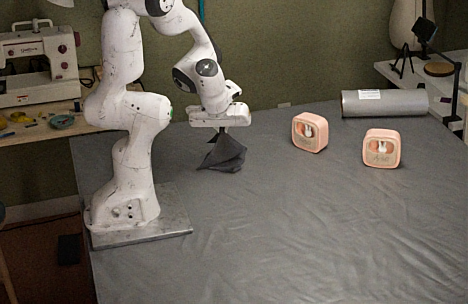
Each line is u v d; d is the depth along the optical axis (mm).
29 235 3935
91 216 2403
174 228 2367
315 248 2282
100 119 2288
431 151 2773
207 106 2555
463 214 2419
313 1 4079
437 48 4398
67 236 3804
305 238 2328
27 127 3297
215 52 2574
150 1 2189
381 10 4211
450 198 2500
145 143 2312
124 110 2268
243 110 2609
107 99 2261
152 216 2410
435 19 4325
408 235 2328
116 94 2266
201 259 2252
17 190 3997
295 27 4104
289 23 4086
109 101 2265
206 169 2705
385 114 2994
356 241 2308
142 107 2259
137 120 2265
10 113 3425
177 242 2329
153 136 2313
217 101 2536
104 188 2404
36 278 3627
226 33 4006
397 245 2285
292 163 2725
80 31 3789
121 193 2362
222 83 2504
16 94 3446
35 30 3451
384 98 2973
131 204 2364
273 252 2271
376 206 2470
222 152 2716
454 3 4232
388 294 2094
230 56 4059
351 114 2991
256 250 2282
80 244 3851
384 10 4216
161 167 2727
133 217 2384
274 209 2470
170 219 2411
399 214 2427
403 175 2633
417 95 2975
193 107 2625
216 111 2567
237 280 2162
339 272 2181
